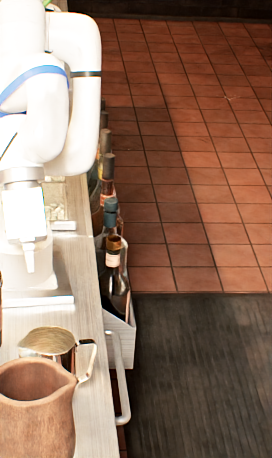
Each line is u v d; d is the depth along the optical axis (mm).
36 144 1505
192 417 2741
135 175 4010
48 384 1379
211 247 3557
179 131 4409
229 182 4008
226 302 3251
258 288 3341
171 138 4340
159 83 4895
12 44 1567
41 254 1785
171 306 3209
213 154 4226
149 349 3004
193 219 3726
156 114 4558
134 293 3270
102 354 1679
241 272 3423
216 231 3658
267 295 3304
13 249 1775
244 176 4064
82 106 1695
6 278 1789
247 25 5801
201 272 3408
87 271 1901
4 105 1573
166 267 3422
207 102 4722
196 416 2744
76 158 1705
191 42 5463
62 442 1333
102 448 1475
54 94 1525
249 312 3208
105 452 1468
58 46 1681
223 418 2744
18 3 1585
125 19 5746
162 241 3572
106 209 2181
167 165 4107
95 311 1789
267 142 4369
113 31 5544
